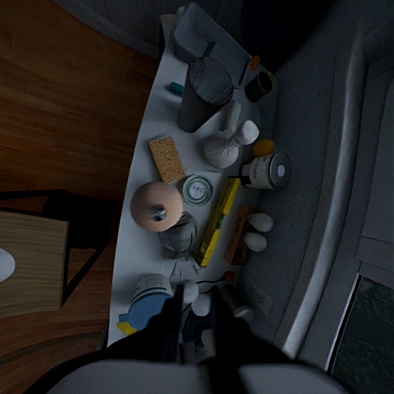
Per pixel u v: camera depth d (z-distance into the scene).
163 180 0.275
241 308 0.305
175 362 0.715
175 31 0.226
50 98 0.660
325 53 0.295
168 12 0.583
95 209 0.544
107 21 0.654
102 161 0.836
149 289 0.260
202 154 0.335
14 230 0.287
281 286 0.313
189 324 0.342
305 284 0.236
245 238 0.357
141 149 0.276
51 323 0.770
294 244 0.311
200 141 0.329
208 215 0.363
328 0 0.314
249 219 0.366
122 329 0.287
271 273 0.351
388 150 0.212
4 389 0.721
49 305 0.333
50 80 0.647
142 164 0.280
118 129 0.852
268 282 0.352
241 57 0.312
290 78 0.402
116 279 0.280
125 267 0.287
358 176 0.264
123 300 0.291
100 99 0.778
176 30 0.227
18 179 0.641
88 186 0.816
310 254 0.243
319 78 0.305
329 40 0.290
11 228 0.284
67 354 0.828
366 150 0.255
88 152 0.794
